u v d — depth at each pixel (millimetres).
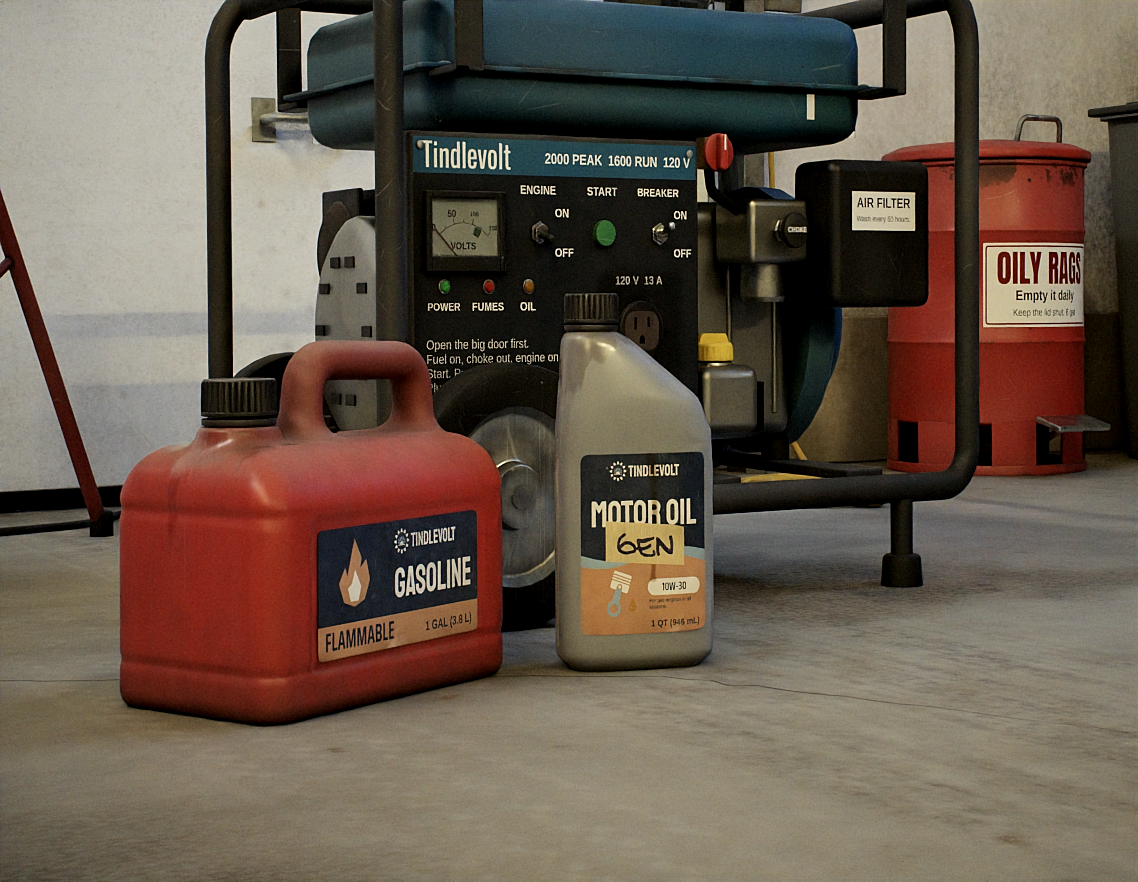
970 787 1107
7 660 1535
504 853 980
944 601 1784
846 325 3295
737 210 1883
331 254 1879
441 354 1674
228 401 1322
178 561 1313
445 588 1394
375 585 1339
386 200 1624
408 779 1133
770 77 1878
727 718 1289
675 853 977
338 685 1312
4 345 2612
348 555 1320
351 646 1322
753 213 1871
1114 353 3573
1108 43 3592
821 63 1905
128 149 2686
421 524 1374
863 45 3337
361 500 1328
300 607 1285
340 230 1880
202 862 973
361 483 1333
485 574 1426
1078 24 3558
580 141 1736
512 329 1705
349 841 1005
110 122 2675
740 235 1883
